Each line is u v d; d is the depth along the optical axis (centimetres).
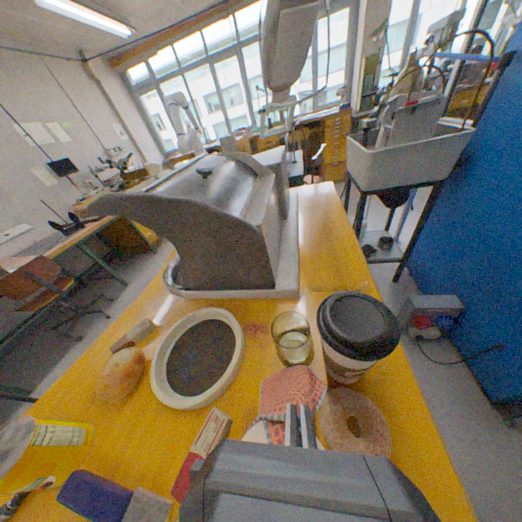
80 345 166.8
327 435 22.7
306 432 12.0
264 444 9.9
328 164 286.9
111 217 203.9
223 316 41.2
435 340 103.5
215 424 25.8
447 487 19.2
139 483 25.0
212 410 27.2
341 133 256.6
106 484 24.2
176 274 60.6
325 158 284.9
